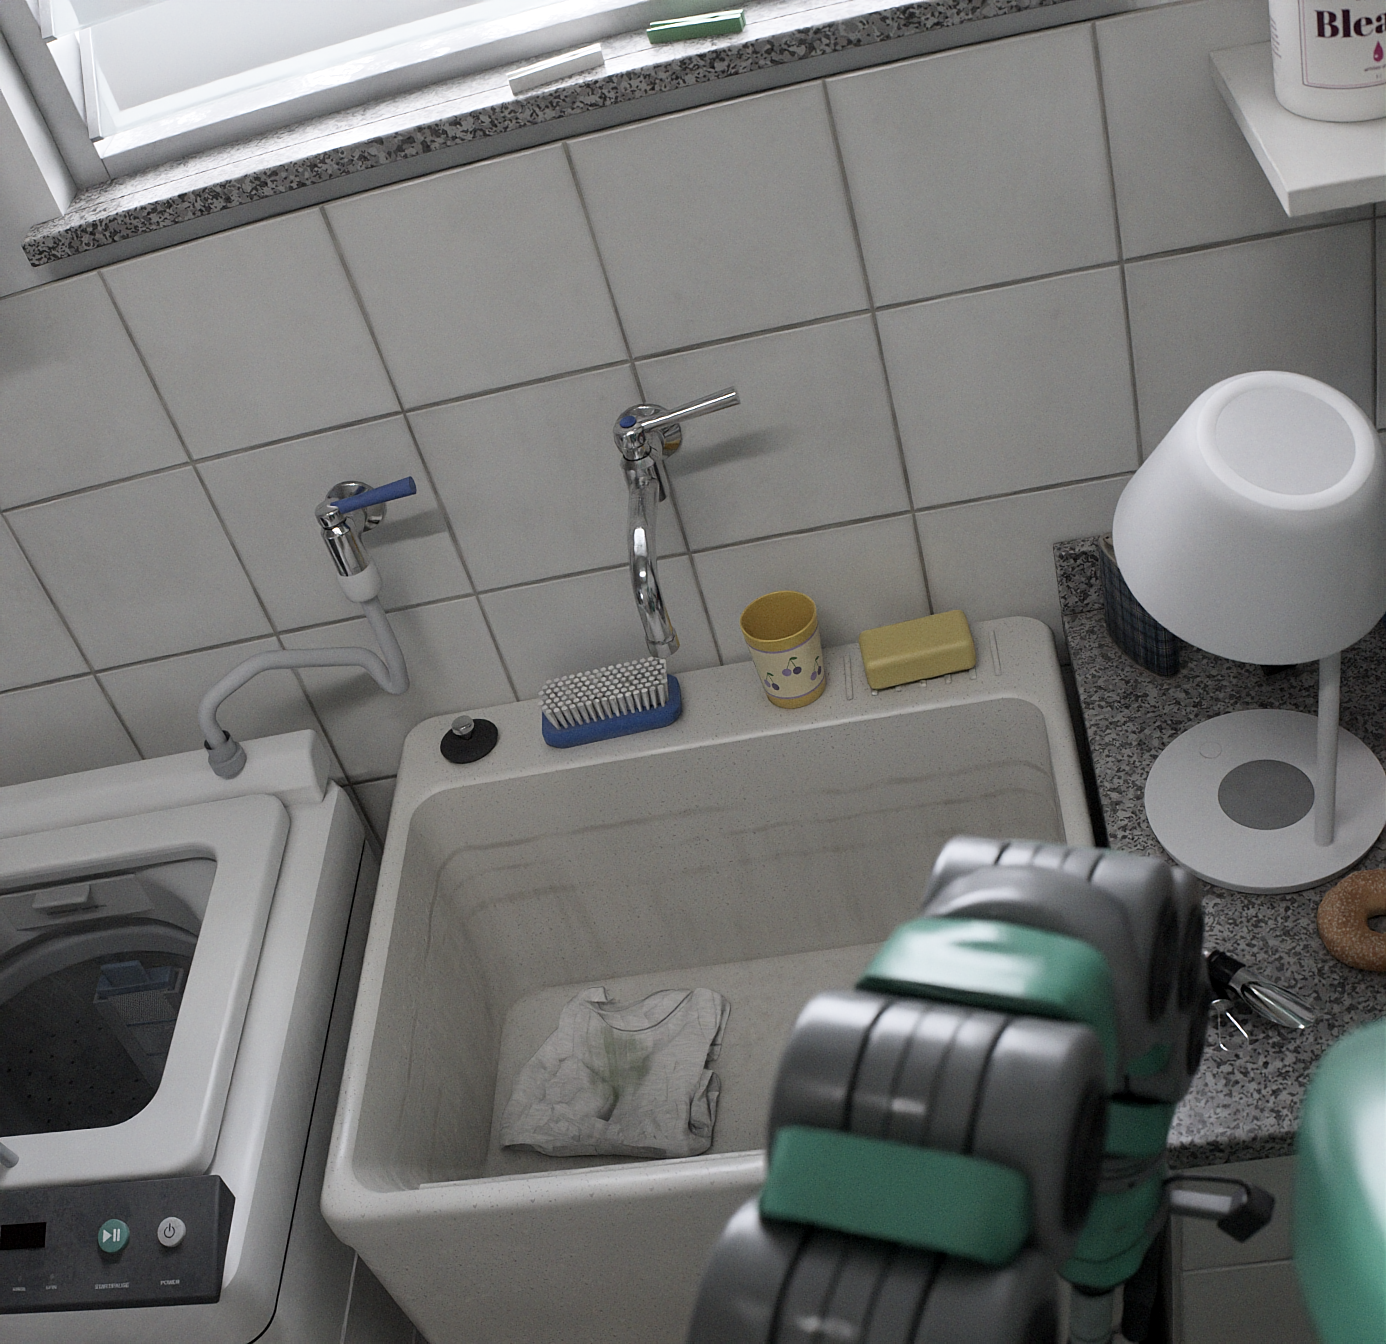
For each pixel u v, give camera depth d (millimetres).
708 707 1617
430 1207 1337
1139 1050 645
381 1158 1465
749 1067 1705
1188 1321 1360
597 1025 1779
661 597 1367
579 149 1311
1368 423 1065
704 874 1714
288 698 1753
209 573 1650
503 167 1329
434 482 1550
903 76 1236
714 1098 1680
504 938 1810
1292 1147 1147
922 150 1276
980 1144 524
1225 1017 1213
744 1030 1738
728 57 1216
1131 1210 835
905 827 1638
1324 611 1086
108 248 1421
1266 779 1324
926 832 1640
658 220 1346
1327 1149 371
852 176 1299
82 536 1634
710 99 1275
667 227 1349
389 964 1549
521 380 1465
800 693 1563
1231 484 1060
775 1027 1727
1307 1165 384
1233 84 1142
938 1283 504
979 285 1350
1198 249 1299
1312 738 1335
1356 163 1028
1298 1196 394
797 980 1758
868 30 1188
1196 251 1301
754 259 1360
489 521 1574
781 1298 522
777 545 1556
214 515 1601
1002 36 1209
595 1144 1672
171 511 1603
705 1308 529
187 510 1600
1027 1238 522
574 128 1305
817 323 1393
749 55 1213
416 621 1665
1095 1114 540
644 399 1465
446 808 1686
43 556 1656
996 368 1401
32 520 1626
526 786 1656
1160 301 1336
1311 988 1205
